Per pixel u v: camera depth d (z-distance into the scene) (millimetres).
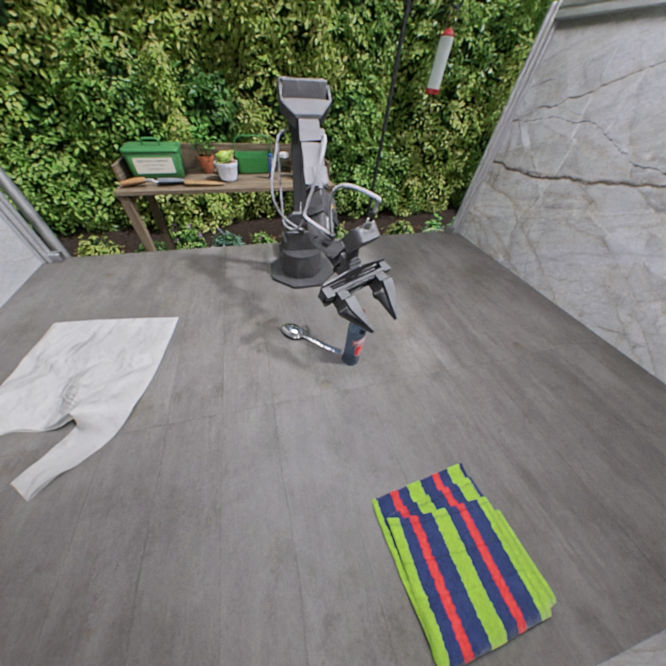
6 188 894
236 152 1467
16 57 1736
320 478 407
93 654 277
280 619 301
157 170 1278
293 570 331
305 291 750
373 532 362
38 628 288
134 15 1921
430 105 2553
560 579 336
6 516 356
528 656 289
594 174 634
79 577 318
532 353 617
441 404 509
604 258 639
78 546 338
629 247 593
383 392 522
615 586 334
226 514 369
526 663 286
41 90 1906
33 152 2154
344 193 2859
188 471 405
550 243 751
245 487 394
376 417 484
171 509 370
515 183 824
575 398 533
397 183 2884
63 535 345
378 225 2929
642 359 599
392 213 3205
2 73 1796
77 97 1819
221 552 340
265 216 2966
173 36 1894
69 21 1785
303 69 2126
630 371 591
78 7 1716
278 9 1861
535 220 782
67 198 2184
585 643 298
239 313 670
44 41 1796
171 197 2365
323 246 462
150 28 1878
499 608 303
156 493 383
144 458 416
